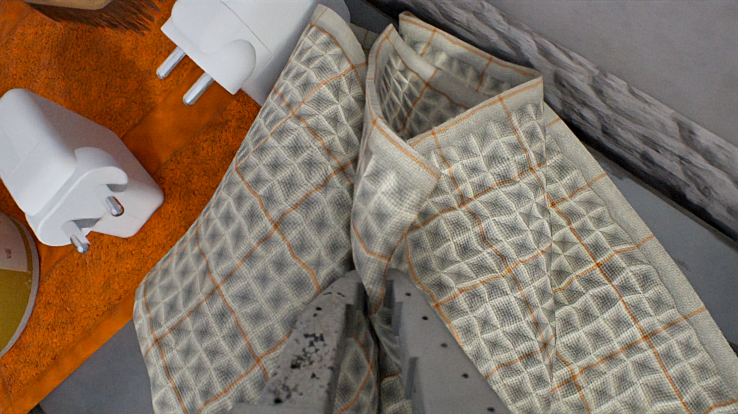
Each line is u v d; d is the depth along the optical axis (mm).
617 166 187
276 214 152
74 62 285
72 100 279
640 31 127
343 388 145
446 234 165
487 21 187
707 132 147
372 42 225
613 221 179
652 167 191
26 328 250
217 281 155
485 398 105
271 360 143
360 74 172
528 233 167
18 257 244
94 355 239
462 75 207
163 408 149
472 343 153
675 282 166
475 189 170
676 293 164
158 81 262
